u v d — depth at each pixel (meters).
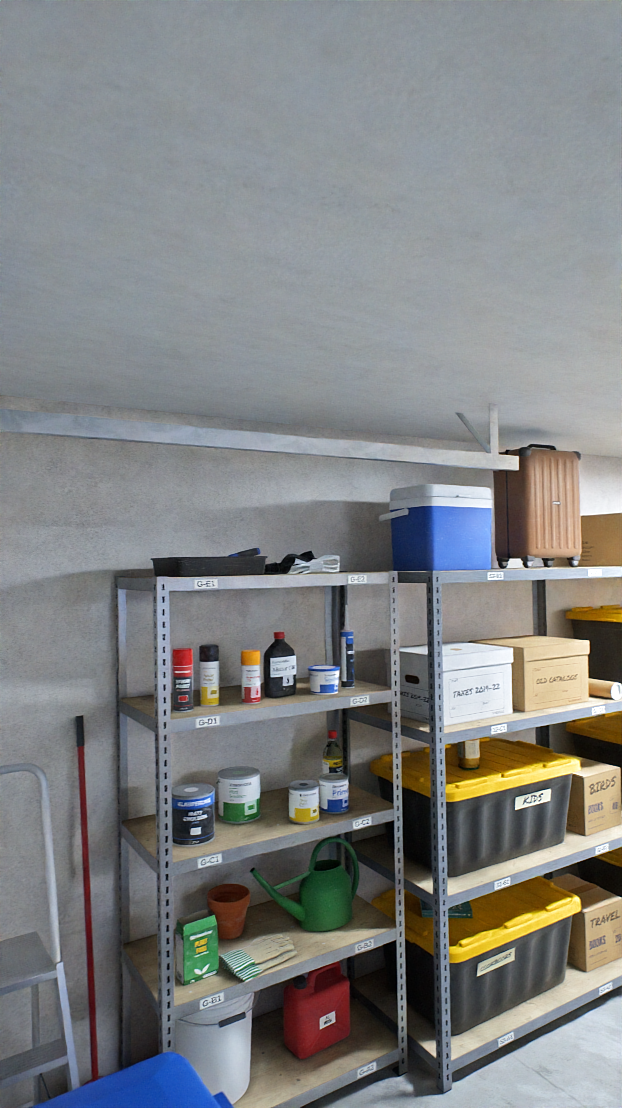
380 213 1.179
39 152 0.990
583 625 3.570
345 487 3.059
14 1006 2.323
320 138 0.969
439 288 1.505
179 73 0.836
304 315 1.654
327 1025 2.571
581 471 3.871
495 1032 2.646
